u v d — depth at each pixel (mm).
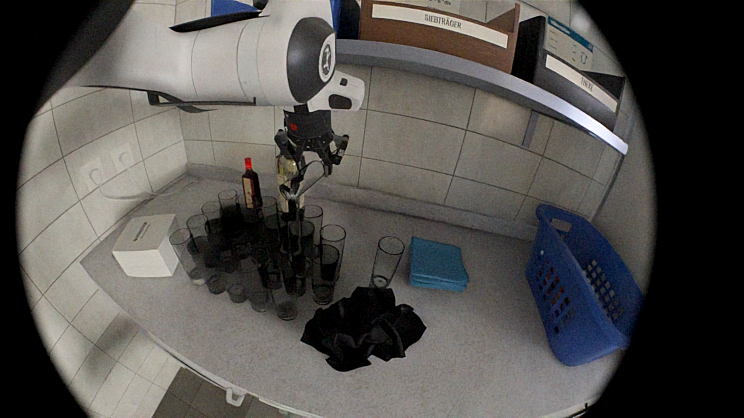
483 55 252
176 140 785
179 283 443
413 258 539
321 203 776
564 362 266
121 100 465
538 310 415
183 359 486
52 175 278
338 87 272
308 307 444
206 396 809
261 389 290
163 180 765
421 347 374
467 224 710
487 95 492
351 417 264
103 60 58
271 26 137
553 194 566
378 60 343
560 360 277
